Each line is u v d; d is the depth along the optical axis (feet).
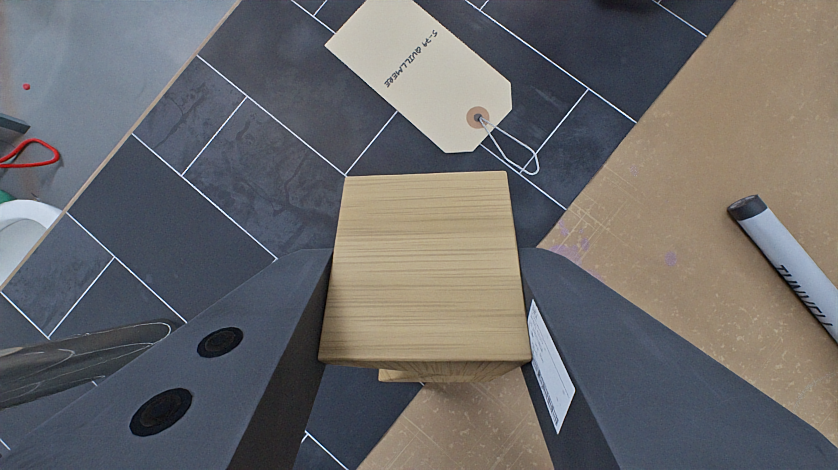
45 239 0.692
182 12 4.128
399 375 0.464
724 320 0.602
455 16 0.667
